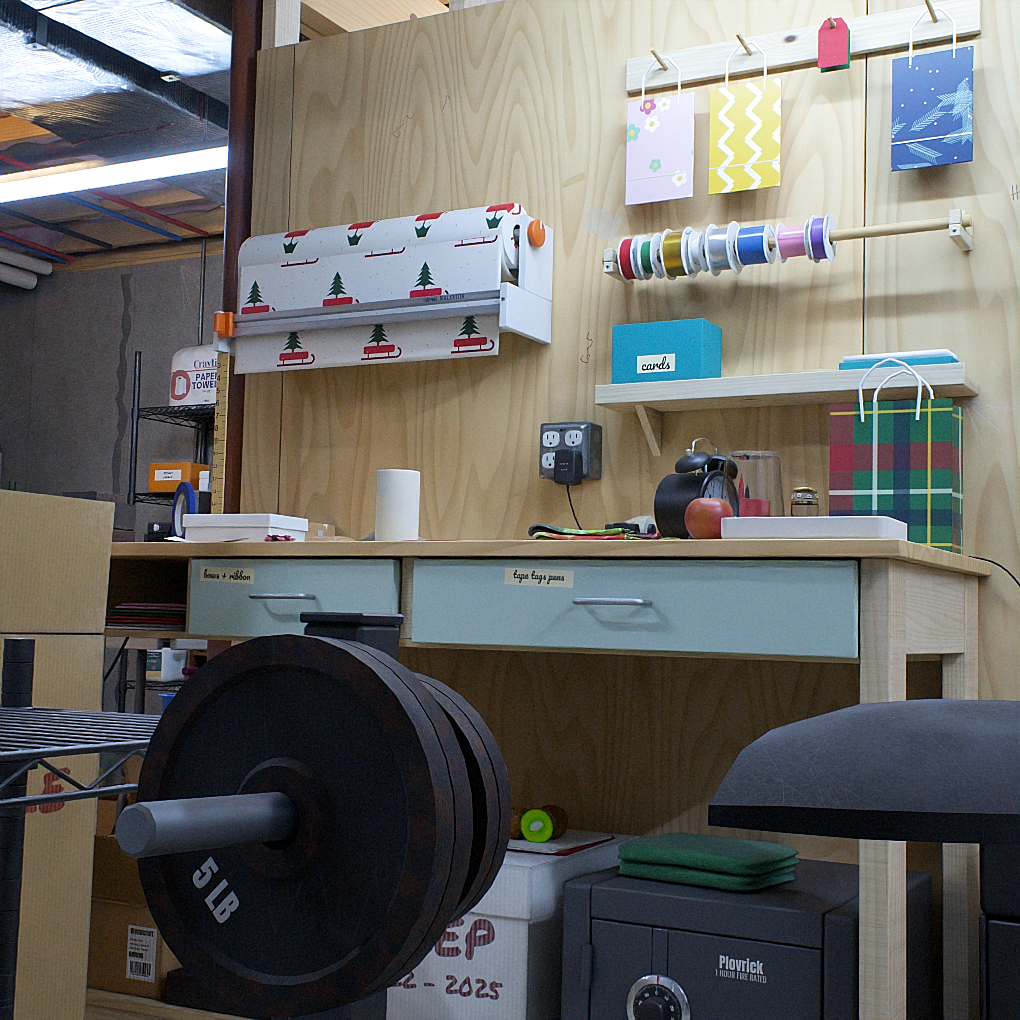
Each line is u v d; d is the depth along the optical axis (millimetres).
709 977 1959
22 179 4290
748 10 2622
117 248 6786
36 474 6693
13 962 1213
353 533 2940
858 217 2494
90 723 1072
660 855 2075
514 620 2084
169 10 3389
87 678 2195
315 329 2820
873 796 557
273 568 2297
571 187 2765
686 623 1958
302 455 3017
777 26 2593
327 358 2824
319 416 3004
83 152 5253
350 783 730
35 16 3595
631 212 2700
